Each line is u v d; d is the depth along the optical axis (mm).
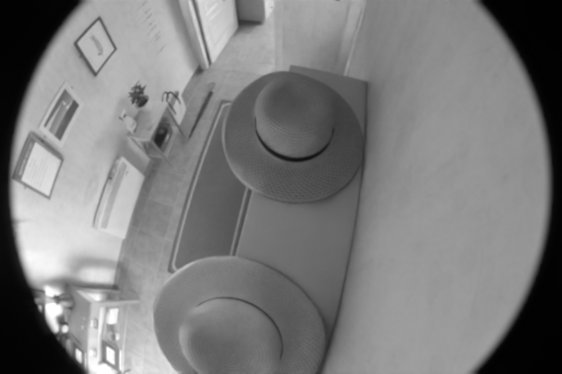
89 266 1546
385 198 366
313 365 389
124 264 2060
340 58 2210
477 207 139
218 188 2347
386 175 382
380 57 518
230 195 2324
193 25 2200
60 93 971
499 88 114
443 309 144
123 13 1236
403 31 347
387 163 387
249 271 468
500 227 107
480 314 99
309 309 427
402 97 349
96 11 955
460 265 143
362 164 563
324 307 453
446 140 203
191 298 442
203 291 449
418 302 187
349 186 542
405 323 194
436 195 210
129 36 1446
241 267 471
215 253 2135
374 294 303
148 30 1646
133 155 2063
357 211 527
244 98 600
